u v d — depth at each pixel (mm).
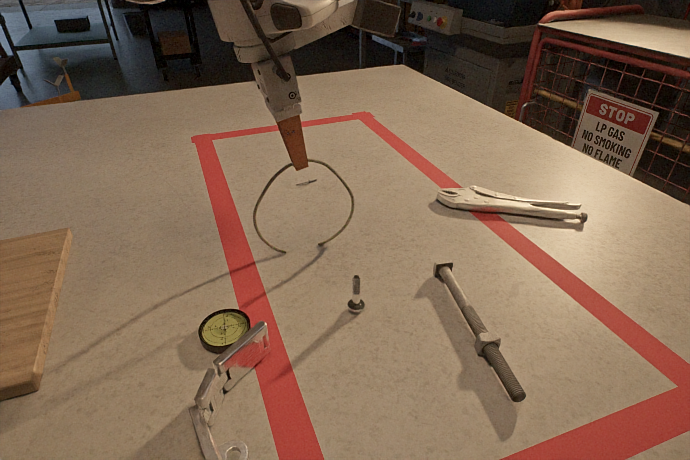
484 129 1034
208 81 4195
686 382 452
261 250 649
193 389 452
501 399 438
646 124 1123
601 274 595
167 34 4204
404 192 788
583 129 1302
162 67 4114
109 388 454
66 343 505
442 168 866
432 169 863
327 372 468
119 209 750
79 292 576
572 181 816
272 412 429
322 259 629
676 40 1138
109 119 1117
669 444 398
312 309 546
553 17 1364
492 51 1976
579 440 402
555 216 700
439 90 1291
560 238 666
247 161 902
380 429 413
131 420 424
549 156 907
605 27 1299
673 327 515
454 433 409
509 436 406
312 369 471
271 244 632
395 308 546
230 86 1347
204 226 704
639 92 1320
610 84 1359
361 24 471
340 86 1335
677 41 1128
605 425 414
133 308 551
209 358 485
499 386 451
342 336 509
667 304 547
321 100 1225
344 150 943
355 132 1027
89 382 460
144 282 592
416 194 782
